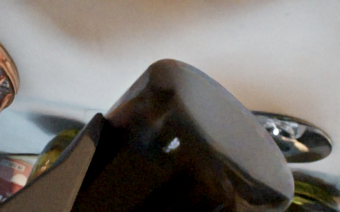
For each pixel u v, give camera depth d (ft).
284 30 0.561
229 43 0.623
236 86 0.729
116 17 0.651
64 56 0.826
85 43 0.754
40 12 0.707
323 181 1.006
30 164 1.879
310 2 0.504
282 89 0.694
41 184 0.274
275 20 0.549
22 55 0.882
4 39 0.840
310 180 1.026
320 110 0.718
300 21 0.537
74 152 0.319
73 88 0.959
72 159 0.312
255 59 0.640
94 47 0.757
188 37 0.640
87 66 0.835
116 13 0.641
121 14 0.640
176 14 0.598
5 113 1.298
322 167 0.933
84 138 0.340
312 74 0.632
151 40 0.679
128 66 0.783
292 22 0.543
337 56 0.578
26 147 1.626
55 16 0.703
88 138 0.344
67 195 0.283
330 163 0.901
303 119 0.764
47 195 0.271
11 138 1.565
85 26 0.702
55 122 1.232
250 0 0.529
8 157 1.851
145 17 0.628
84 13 0.668
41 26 0.748
